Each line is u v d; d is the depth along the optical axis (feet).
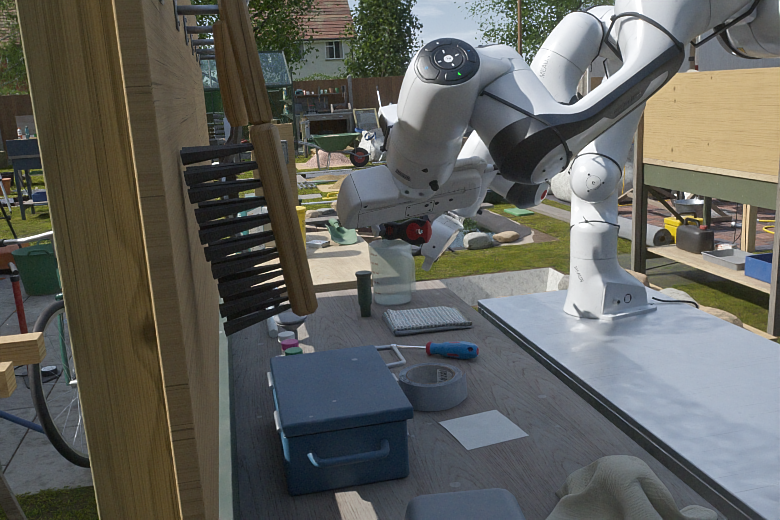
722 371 4.595
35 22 1.454
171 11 2.313
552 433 3.702
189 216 2.136
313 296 2.018
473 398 4.166
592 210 5.768
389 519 3.035
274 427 3.935
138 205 1.573
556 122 2.649
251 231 8.109
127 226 1.577
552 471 3.341
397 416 3.254
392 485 3.295
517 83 2.741
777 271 12.747
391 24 77.233
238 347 5.230
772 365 4.647
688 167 15.136
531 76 2.787
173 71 2.089
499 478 3.305
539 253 20.266
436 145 2.801
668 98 15.575
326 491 3.274
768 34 2.957
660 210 25.880
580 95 60.260
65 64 1.482
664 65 2.751
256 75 1.867
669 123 15.631
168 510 1.736
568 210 26.762
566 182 28.091
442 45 2.663
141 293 1.614
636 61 2.750
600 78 44.644
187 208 2.079
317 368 3.775
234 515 2.489
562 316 5.836
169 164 1.591
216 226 2.009
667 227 20.318
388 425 3.268
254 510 3.154
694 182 15.056
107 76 1.505
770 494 3.235
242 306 1.977
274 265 2.071
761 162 13.061
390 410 3.244
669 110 15.584
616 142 5.415
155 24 1.606
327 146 45.063
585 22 4.977
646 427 3.914
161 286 1.459
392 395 3.391
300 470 3.219
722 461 3.531
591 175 5.318
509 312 6.011
